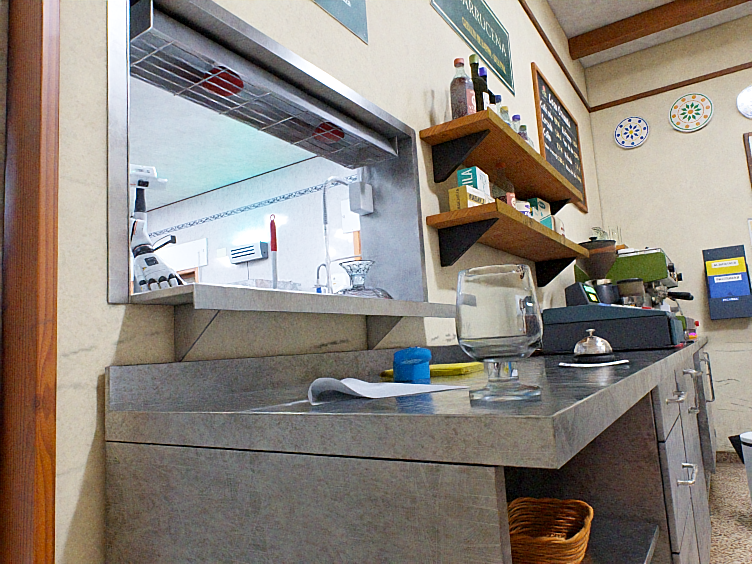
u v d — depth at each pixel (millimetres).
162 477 646
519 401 505
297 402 653
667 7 3670
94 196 759
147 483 661
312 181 6079
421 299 1556
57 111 722
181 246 7264
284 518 536
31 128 713
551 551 974
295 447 535
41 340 670
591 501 1298
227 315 937
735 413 3758
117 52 814
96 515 708
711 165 3941
